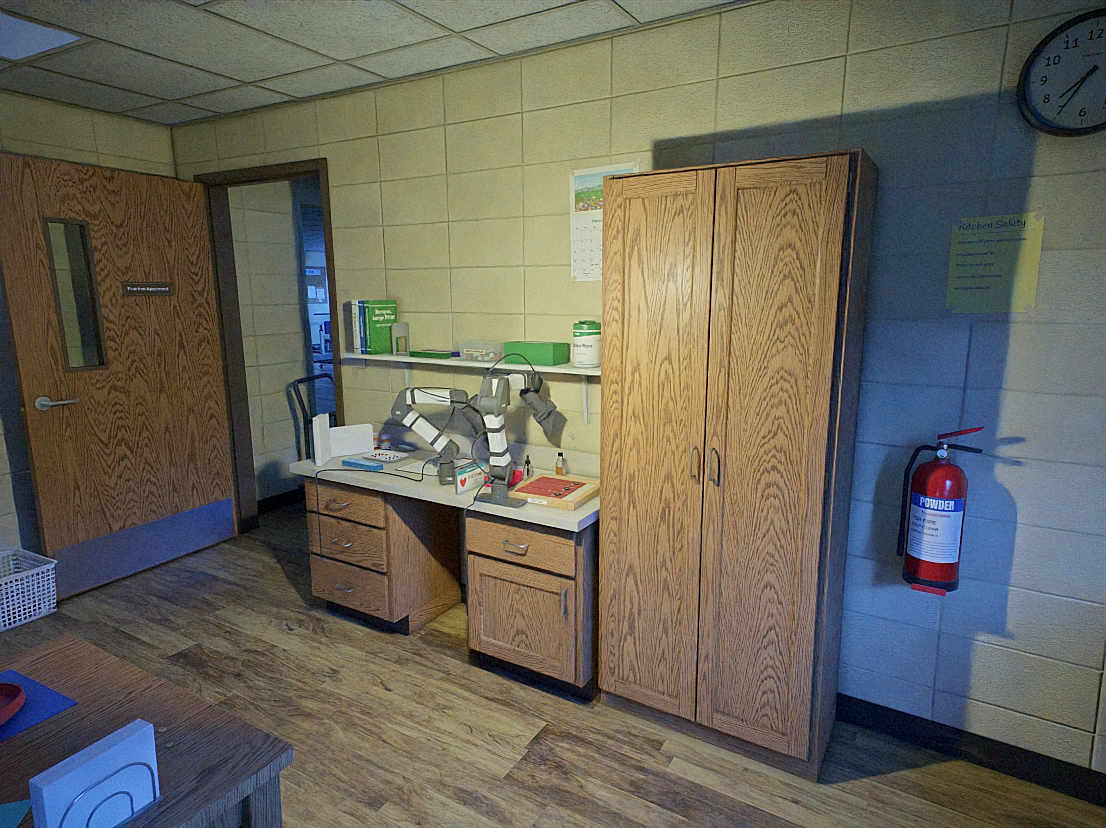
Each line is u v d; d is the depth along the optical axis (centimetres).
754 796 208.4
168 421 378.9
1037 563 206.5
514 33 249.0
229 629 310.7
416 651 289.8
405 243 316.8
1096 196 186.4
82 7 232.3
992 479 208.7
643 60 244.3
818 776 217.0
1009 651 214.1
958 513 202.1
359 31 247.9
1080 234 189.3
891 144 208.6
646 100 245.9
